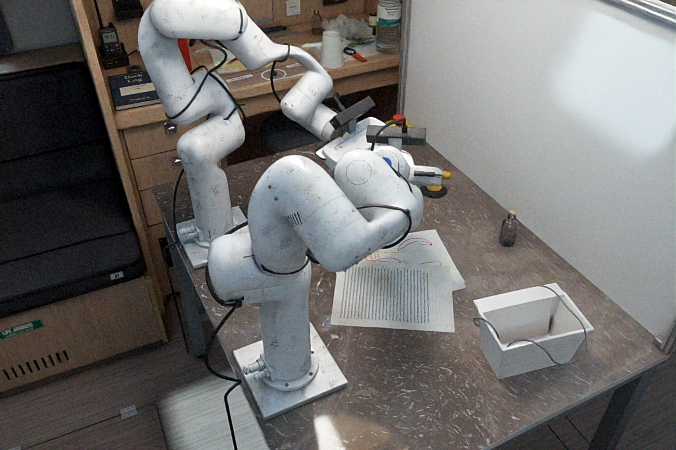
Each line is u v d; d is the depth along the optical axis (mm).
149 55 1324
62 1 2237
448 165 1884
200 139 1400
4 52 2222
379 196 876
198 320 2136
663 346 1313
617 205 1340
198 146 1394
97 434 2017
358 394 1243
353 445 1156
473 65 1652
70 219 2151
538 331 1350
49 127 2199
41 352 2086
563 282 1487
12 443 1994
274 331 1146
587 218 1434
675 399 2101
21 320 1977
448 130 1854
